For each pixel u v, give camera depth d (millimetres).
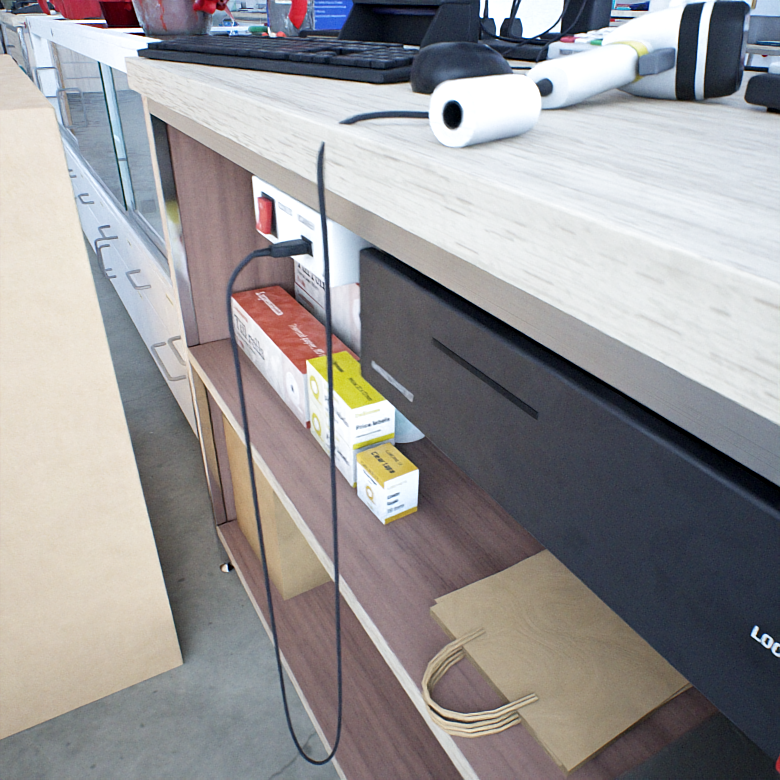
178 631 1221
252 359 1034
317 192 472
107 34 1372
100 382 852
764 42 3676
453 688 550
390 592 639
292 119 443
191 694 1110
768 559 218
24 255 740
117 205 1987
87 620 1013
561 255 253
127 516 964
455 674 562
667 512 252
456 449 382
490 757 499
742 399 200
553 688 540
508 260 282
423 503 753
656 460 251
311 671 1005
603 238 233
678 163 319
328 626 1078
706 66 497
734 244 212
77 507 916
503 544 698
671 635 267
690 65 502
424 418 407
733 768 492
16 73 1007
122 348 2202
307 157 437
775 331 186
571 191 268
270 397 949
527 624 596
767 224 232
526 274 274
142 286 1671
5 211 711
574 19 936
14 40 3471
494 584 637
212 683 1129
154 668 1129
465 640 578
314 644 1047
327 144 406
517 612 608
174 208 971
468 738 512
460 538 705
